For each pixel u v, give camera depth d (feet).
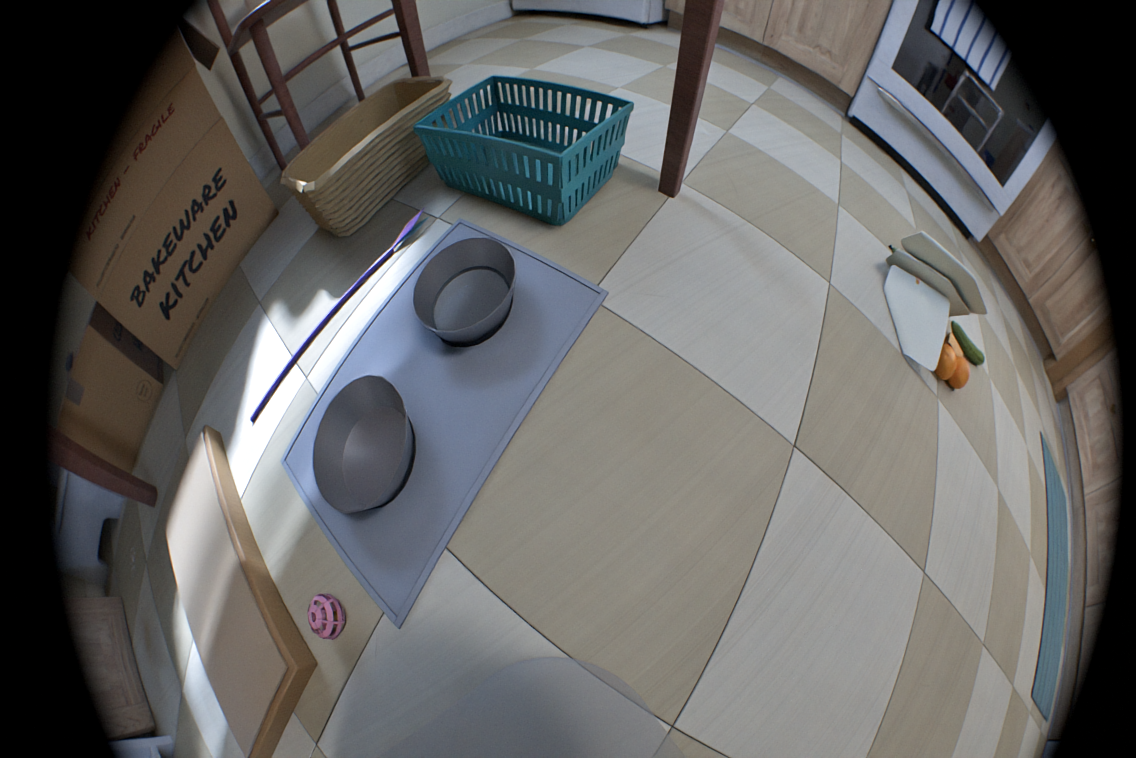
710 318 1.318
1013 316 1.787
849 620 0.949
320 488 0.932
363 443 1.122
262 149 1.839
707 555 1.041
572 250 1.418
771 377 1.243
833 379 1.253
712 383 1.225
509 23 3.149
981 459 1.146
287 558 0.989
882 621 0.934
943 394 1.271
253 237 1.591
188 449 1.107
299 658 0.802
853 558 1.020
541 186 1.266
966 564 0.963
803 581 1.005
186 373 1.279
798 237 1.535
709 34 0.781
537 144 1.706
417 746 0.827
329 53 1.806
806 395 1.224
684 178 1.635
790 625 0.960
